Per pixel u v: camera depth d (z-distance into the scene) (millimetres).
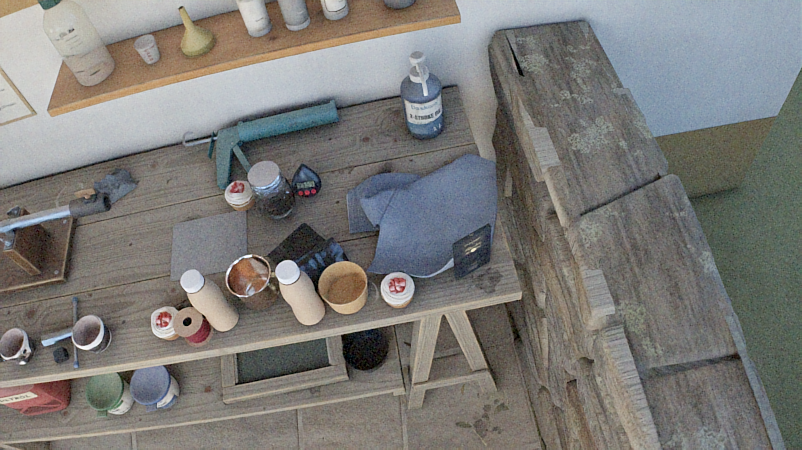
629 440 874
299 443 1805
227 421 1864
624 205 1022
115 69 1117
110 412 1560
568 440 1341
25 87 1215
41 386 1505
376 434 1792
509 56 1270
